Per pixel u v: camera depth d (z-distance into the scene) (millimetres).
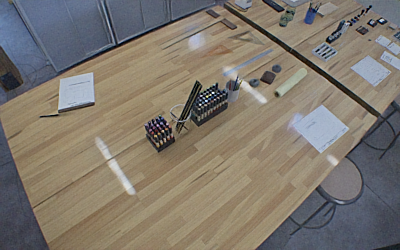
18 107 1369
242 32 1827
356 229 1958
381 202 2093
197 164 1213
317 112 1422
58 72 2862
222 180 1171
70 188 1116
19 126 1296
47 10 2221
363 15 2088
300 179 1185
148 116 1364
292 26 1907
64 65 2765
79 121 1329
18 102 1390
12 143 1234
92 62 1594
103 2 2653
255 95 1477
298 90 1515
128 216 1060
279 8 2015
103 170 1175
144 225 1041
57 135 1274
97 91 1454
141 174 1173
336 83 1600
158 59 1625
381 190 2158
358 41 1851
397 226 1967
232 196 1129
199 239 1018
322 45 1763
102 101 1412
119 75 1533
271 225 1059
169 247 996
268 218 1076
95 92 1449
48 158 1196
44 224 1017
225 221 1064
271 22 1923
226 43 1744
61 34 2488
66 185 1123
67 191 1108
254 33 1827
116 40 3039
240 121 1366
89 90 1445
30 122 1313
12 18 3529
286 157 1251
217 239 1021
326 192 1388
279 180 1179
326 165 1231
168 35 1775
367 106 1493
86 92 1436
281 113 1408
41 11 2189
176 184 1152
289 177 1189
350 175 1450
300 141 1307
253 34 1819
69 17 2421
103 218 1049
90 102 1394
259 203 1113
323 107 1446
